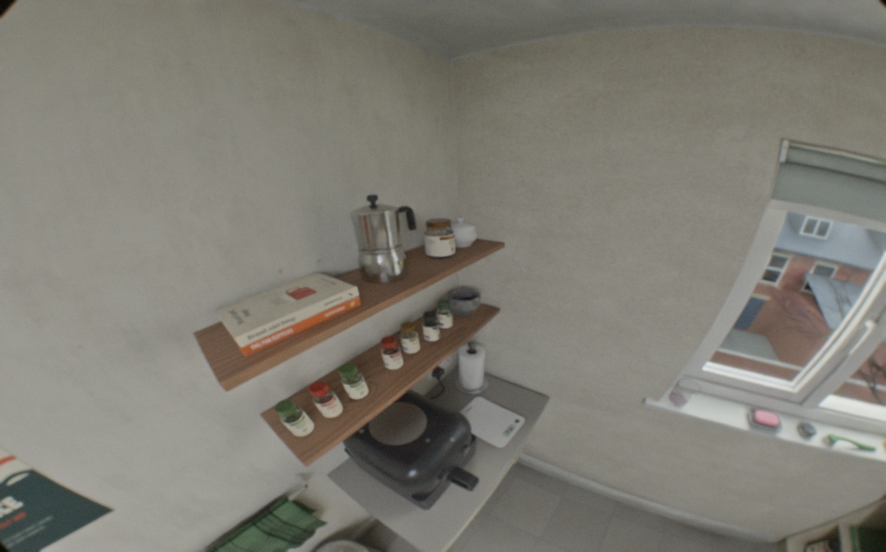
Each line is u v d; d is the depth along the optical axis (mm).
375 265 498
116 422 256
